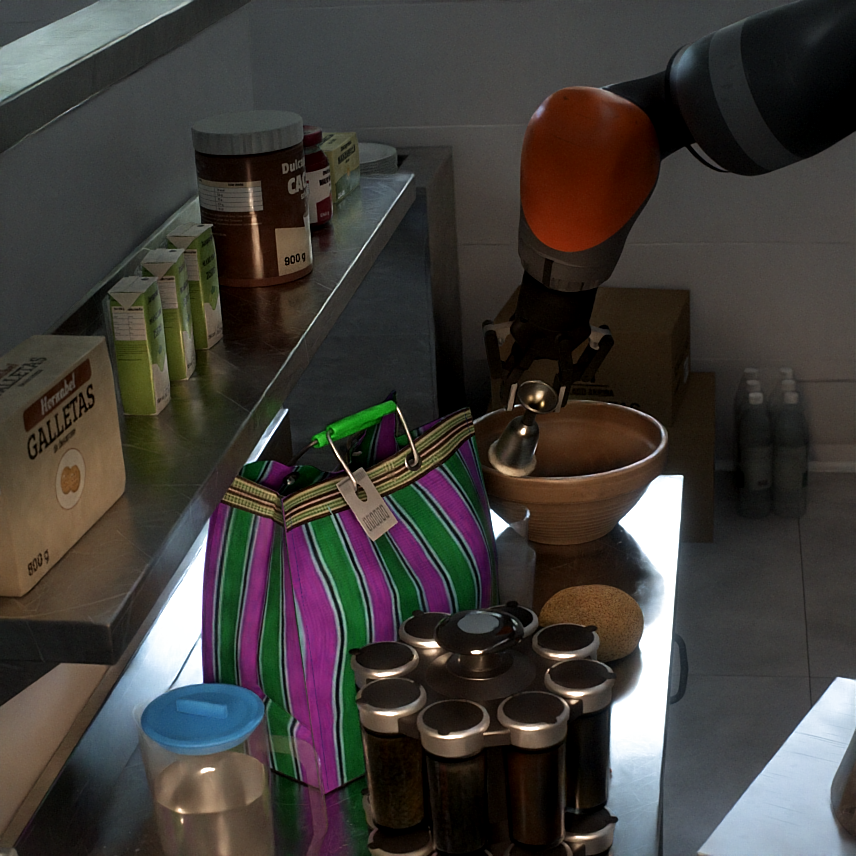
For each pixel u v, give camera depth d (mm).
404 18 4460
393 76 4520
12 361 1370
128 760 1933
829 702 1920
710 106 1530
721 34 1546
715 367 4665
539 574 2301
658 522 2426
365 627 1826
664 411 4244
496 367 1822
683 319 4371
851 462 4694
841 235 4478
